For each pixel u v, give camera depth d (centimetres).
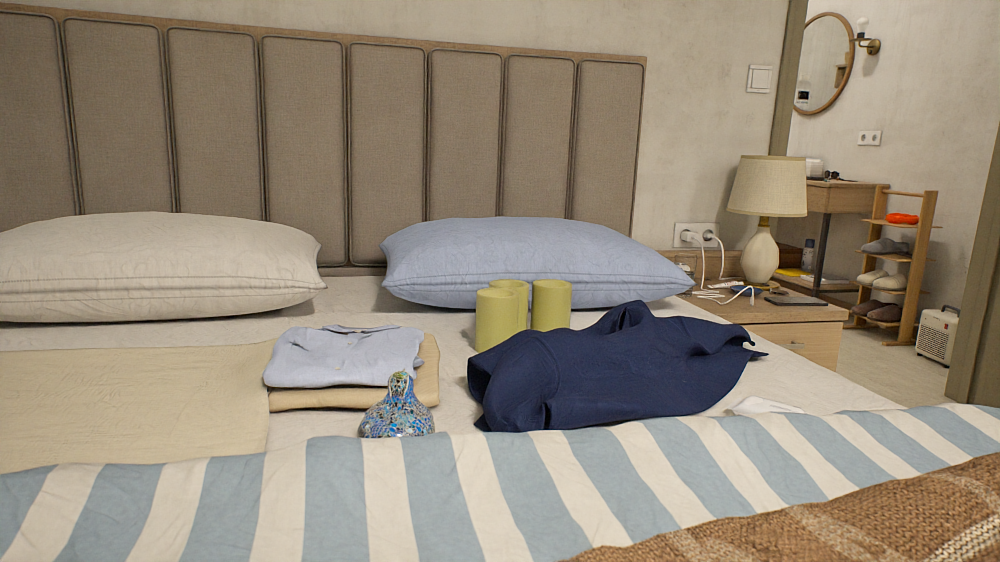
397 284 131.9
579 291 141.3
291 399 89.3
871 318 353.3
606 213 198.9
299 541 51.7
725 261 222.0
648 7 199.2
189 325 126.7
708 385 105.1
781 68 213.0
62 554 49.7
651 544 51.6
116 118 162.8
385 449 62.4
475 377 99.4
